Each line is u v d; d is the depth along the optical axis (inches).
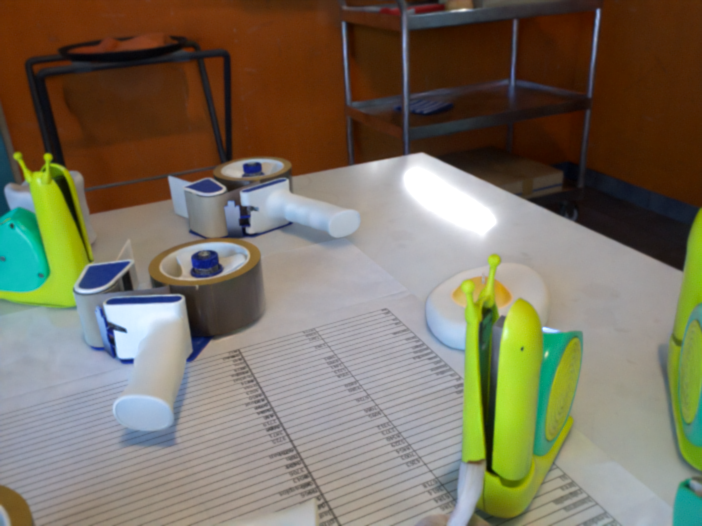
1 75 78.27
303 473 14.72
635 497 13.61
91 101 83.44
